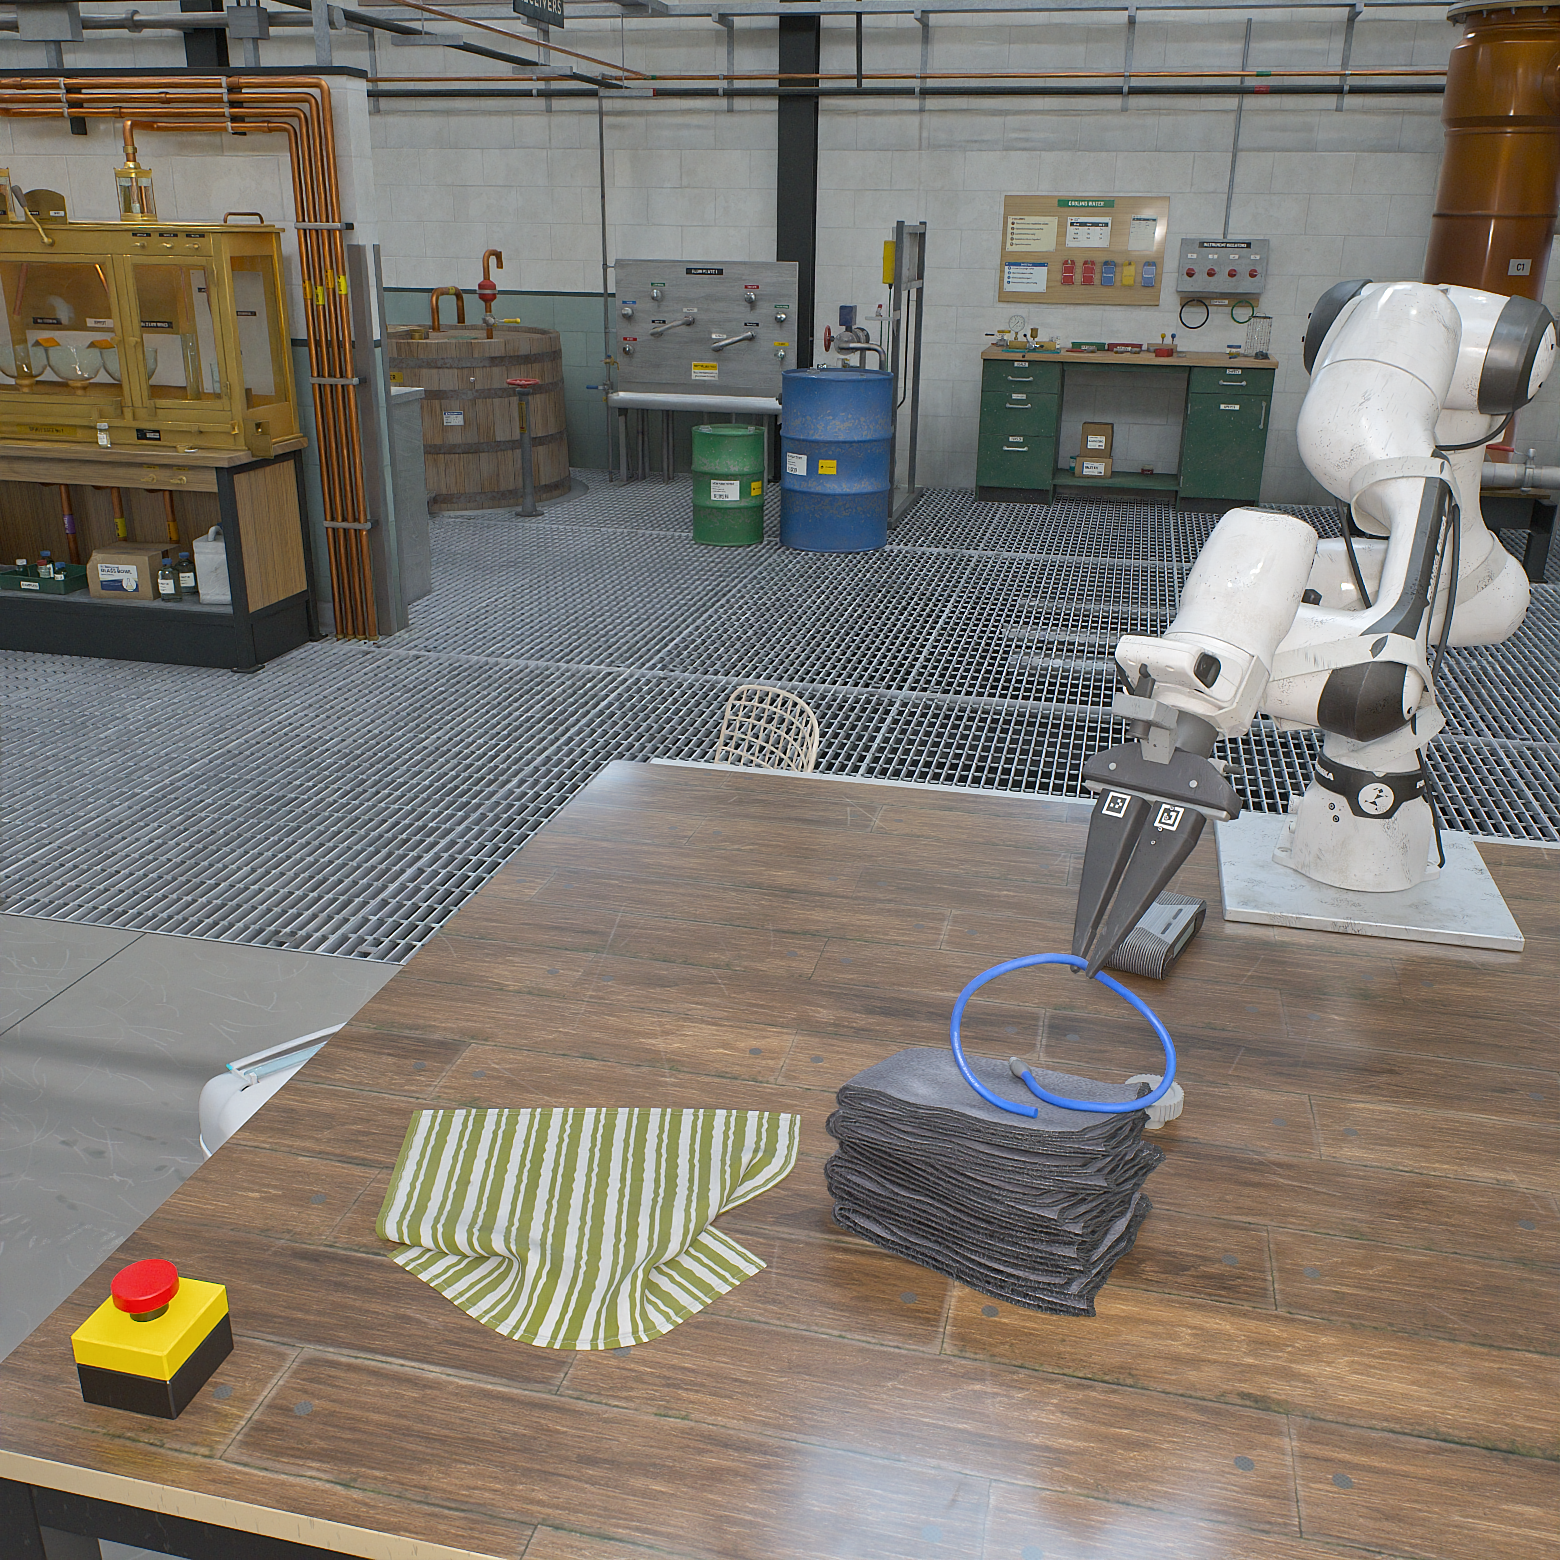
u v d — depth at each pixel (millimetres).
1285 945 1594
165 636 5559
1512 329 1303
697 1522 875
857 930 1613
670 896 1688
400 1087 1309
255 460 5382
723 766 2104
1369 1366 1003
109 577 5601
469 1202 1155
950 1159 1057
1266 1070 1356
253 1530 891
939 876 1750
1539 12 6701
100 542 6029
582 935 1593
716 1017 1432
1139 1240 1125
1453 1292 1075
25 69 5551
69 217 5723
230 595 5556
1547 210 7013
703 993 1476
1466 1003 1479
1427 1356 1013
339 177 5429
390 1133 1243
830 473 7525
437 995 1465
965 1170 1048
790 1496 894
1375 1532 875
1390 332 1251
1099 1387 982
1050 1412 960
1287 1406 968
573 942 1577
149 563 5565
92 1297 1050
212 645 5525
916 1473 912
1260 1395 977
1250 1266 1099
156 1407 941
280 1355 999
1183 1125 1270
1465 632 1581
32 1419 943
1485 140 6941
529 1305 1035
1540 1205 1173
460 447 8503
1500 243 7038
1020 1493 898
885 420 7568
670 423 9660
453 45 6682
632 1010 1443
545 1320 1026
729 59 9085
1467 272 7137
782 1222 1139
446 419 8434
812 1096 1305
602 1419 949
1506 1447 938
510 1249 1064
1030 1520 880
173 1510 901
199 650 5546
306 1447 924
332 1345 1008
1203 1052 1384
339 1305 1045
